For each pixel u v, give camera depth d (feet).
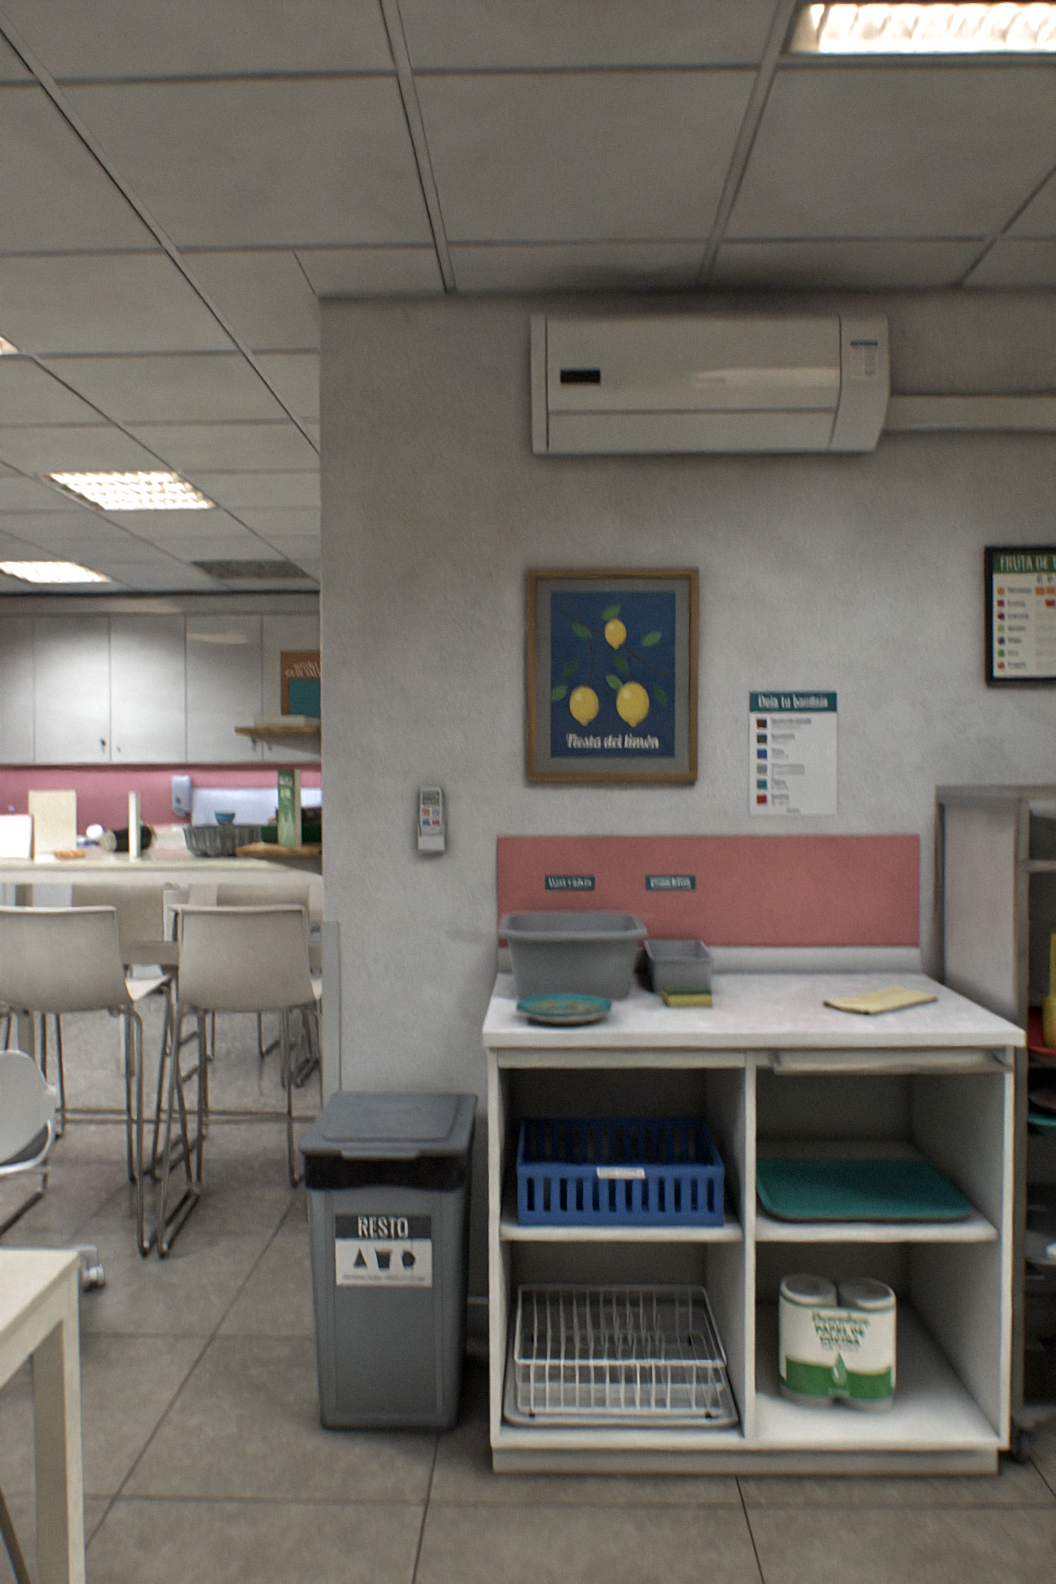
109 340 9.502
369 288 8.508
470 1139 7.962
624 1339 8.052
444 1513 6.652
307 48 5.636
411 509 8.693
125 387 10.680
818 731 8.644
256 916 10.179
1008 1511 6.618
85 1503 6.729
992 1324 6.945
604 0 5.288
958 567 8.603
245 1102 14.982
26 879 11.053
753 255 7.977
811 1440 6.844
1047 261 8.059
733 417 8.097
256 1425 7.559
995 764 8.625
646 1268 8.682
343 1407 7.494
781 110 6.189
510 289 8.542
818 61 5.792
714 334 7.974
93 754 23.237
